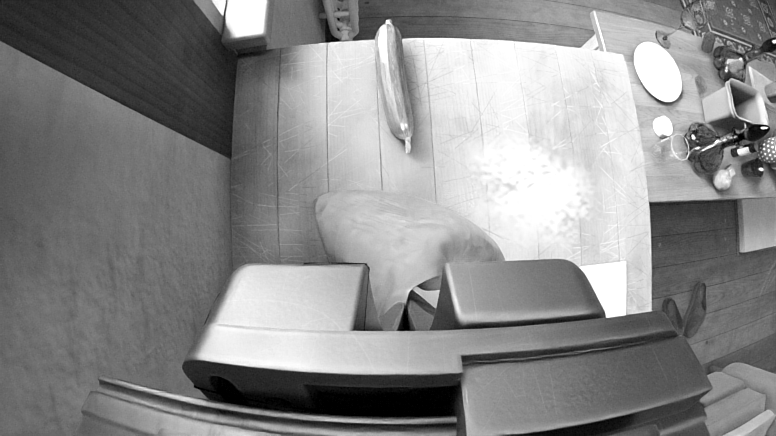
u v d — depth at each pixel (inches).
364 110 15.28
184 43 10.28
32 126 4.50
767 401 30.35
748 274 48.28
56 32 4.66
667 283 47.77
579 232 15.20
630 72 30.97
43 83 4.63
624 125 15.55
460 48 15.53
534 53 15.62
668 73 30.80
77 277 5.81
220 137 13.83
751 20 51.61
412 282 5.84
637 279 15.15
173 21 9.35
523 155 15.29
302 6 29.26
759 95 25.96
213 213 13.23
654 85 30.64
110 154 7.11
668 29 31.54
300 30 28.88
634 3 50.46
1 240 3.81
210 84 12.64
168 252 9.82
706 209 48.63
